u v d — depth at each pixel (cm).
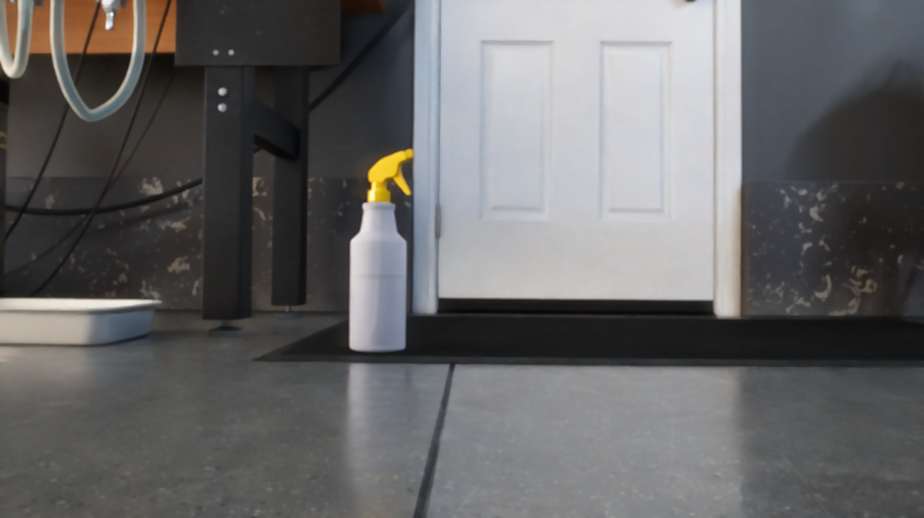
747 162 210.7
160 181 207.5
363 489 45.2
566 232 211.6
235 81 137.7
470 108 212.8
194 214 207.1
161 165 214.7
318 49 137.0
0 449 53.2
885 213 202.7
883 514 40.8
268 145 164.8
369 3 195.0
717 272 209.7
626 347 118.8
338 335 135.4
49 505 41.2
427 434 60.2
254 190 206.8
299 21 137.2
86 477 46.8
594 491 45.2
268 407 70.7
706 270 210.5
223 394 77.4
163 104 215.0
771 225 203.3
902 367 101.9
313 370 95.6
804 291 202.8
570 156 211.9
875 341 130.6
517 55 212.9
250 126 142.4
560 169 211.9
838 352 113.2
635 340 130.3
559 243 211.6
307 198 191.9
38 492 43.5
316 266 206.1
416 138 211.2
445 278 212.2
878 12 210.6
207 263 137.3
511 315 204.1
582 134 212.0
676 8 211.9
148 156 214.8
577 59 212.4
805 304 202.8
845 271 202.7
